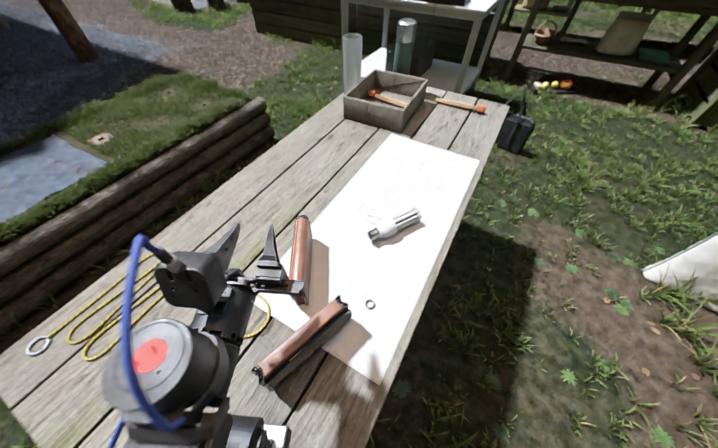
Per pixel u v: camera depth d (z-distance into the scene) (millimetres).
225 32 4134
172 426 185
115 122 1783
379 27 3215
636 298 1373
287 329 552
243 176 856
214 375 230
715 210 1762
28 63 3357
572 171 2000
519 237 1623
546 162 2086
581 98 2758
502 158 2119
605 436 1020
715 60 2481
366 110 1011
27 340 537
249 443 322
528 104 2679
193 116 1815
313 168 882
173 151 1614
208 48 3686
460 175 858
